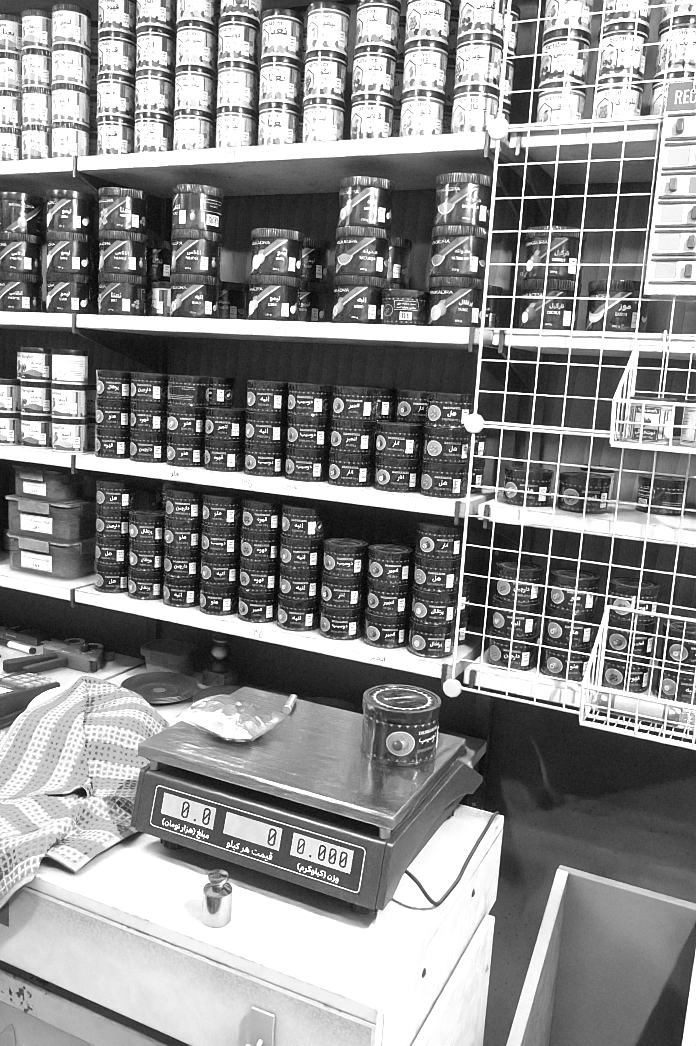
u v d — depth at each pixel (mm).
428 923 873
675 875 1757
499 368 1645
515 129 1398
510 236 1729
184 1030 851
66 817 968
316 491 1653
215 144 1772
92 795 1075
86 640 2350
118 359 2178
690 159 1285
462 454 1561
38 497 2028
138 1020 876
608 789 1793
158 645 2151
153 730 1204
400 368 1863
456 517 1538
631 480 1690
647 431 1250
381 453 1609
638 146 1366
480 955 1020
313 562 1718
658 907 1217
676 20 1327
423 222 1801
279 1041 802
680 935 1209
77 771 1105
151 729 1201
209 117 1703
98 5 1749
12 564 2086
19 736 1134
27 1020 998
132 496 1924
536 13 1655
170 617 1840
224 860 963
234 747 963
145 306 1871
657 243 1321
